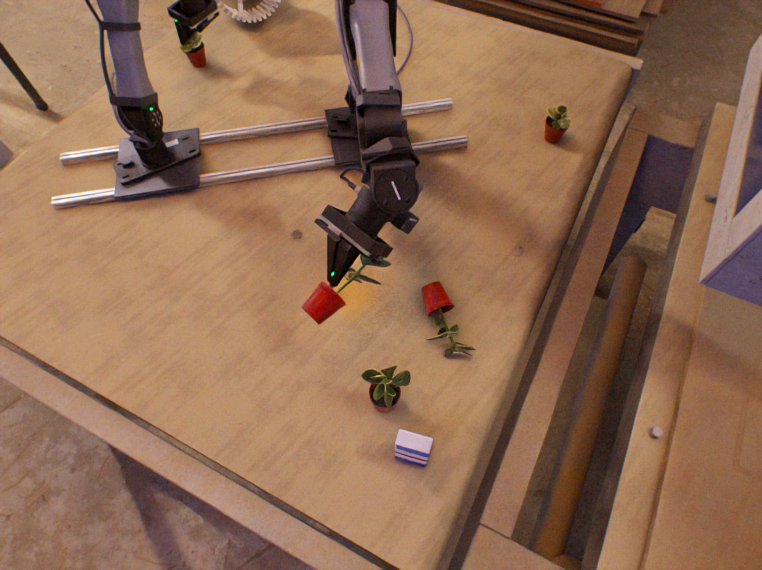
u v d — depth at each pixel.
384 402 0.844
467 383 0.904
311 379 0.909
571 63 1.369
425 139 1.221
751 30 2.927
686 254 1.065
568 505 1.175
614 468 0.881
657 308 1.039
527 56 1.385
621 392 1.815
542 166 1.174
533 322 0.997
